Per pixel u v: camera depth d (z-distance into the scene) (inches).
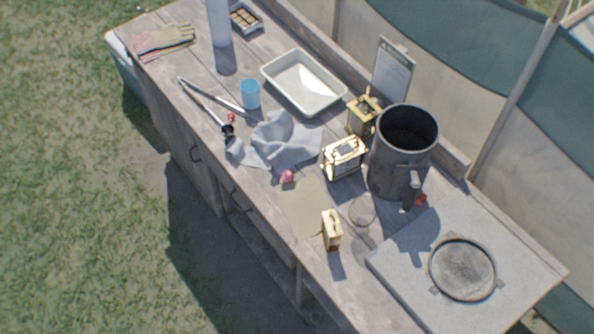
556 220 67.98
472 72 67.00
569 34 53.63
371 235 59.72
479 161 76.64
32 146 107.84
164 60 76.01
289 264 66.98
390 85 65.13
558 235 69.10
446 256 56.96
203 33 79.45
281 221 60.70
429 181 64.11
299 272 69.88
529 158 66.78
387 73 64.31
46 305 88.38
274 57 76.55
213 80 73.77
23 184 102.64
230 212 93.16
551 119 61.03
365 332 53.28
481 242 58.00
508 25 58.90
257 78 74.04
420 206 62.03
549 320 83.12
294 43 78.34
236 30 79.92
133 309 88.38
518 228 60.42
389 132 61.22
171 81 73.58
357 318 54.12
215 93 72.32
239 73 74.57
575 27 71.66
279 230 60.02
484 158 75.71
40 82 118.13
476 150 76.49
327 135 68.15
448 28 66.37
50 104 114.86
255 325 87.23
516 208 74.34
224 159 65.78
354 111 64.09
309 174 64.54
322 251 58.52
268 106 70.99
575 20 71.24
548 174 65.16
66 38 127.50
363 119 63.35
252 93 67.19
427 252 57.24
